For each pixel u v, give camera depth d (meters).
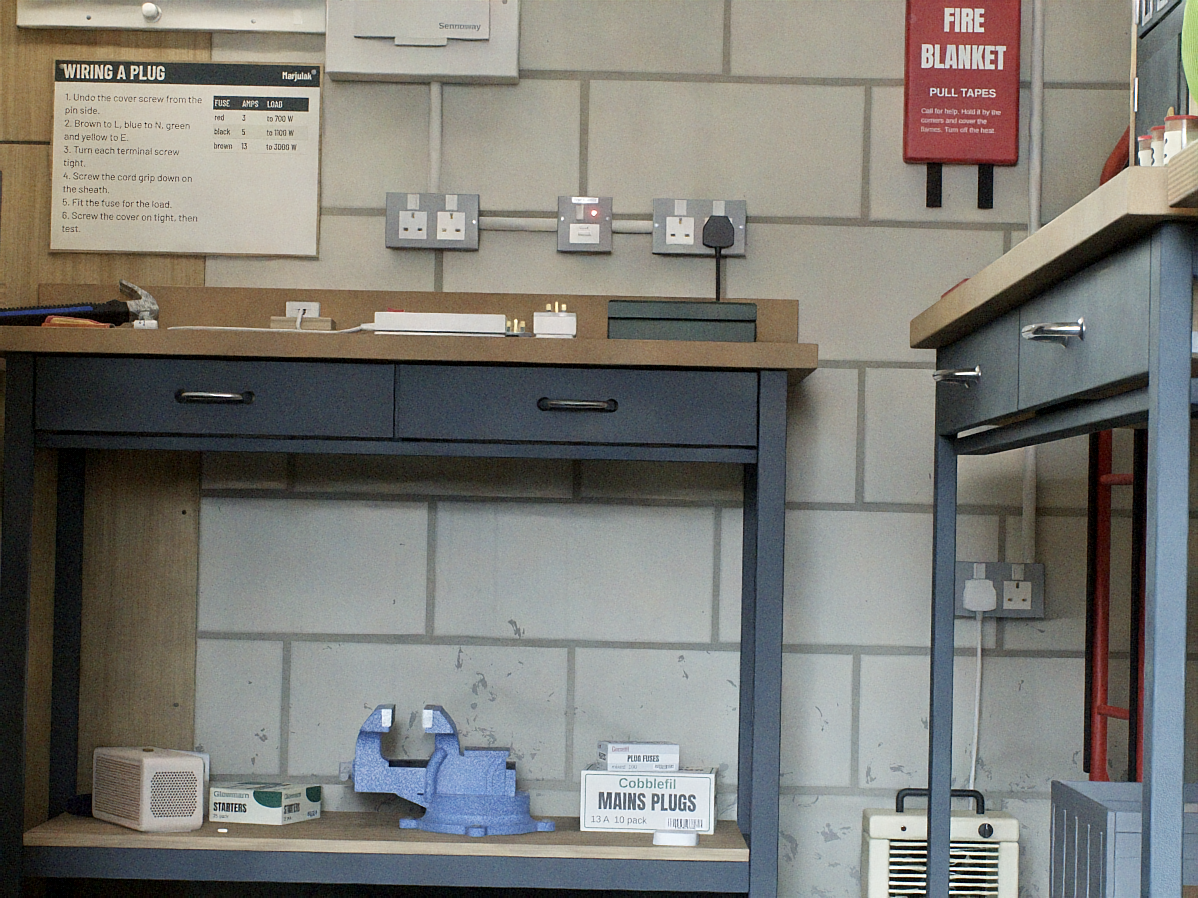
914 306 4.825
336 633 4.815
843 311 4.825
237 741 4.809
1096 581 4.317
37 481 4.822
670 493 4.818
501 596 4.814
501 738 4.808
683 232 4.789
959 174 4.830
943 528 3.745
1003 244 4.829
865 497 4.816
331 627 4.814
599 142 4.834
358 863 4.356
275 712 4.810
